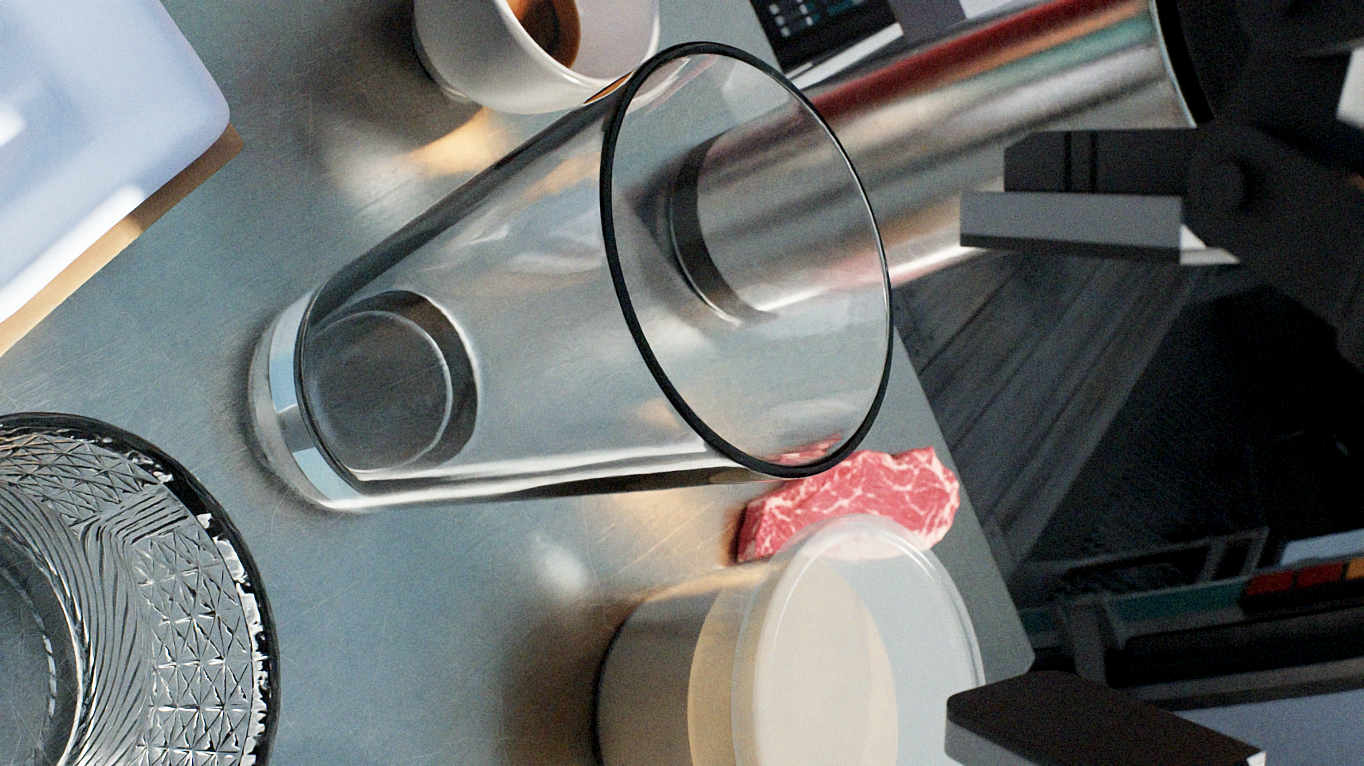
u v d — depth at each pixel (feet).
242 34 1.167
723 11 1.741
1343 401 11.296
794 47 3.738
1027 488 7.982
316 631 1.103
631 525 1.415
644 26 1.333
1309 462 11.869
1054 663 6.843
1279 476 11.851
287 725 1.060
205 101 0.945
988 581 1.939
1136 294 9.966
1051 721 0.522
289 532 1.105
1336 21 0.350
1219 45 1.112
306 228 1.182
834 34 3.643
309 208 1.189
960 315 7.796
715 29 1.718
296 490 1.119
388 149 1.273
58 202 0.876
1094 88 1.191
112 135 0.950
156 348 1.044
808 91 1.458
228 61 1.150
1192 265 11.105
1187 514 9.876
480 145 1.366
